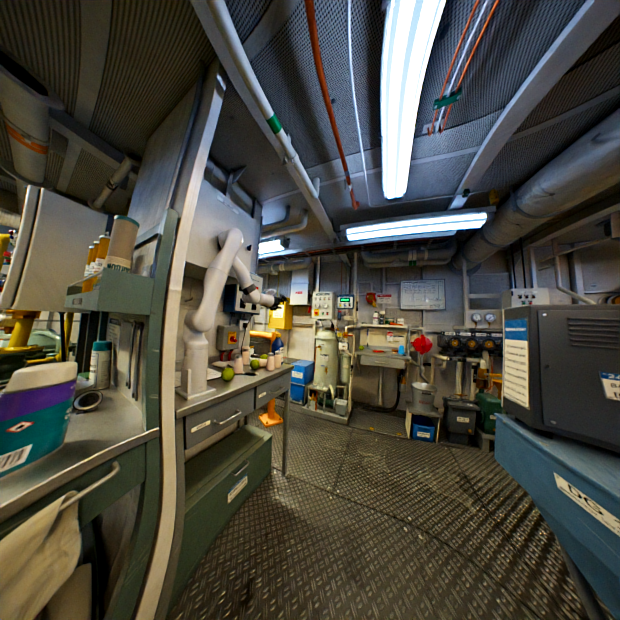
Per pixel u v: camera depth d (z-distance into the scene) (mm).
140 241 593
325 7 472
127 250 411
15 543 233
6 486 264
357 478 1113
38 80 601
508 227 1109
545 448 381
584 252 1581
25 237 577
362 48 528
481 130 730
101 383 561
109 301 332
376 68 568
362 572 623
